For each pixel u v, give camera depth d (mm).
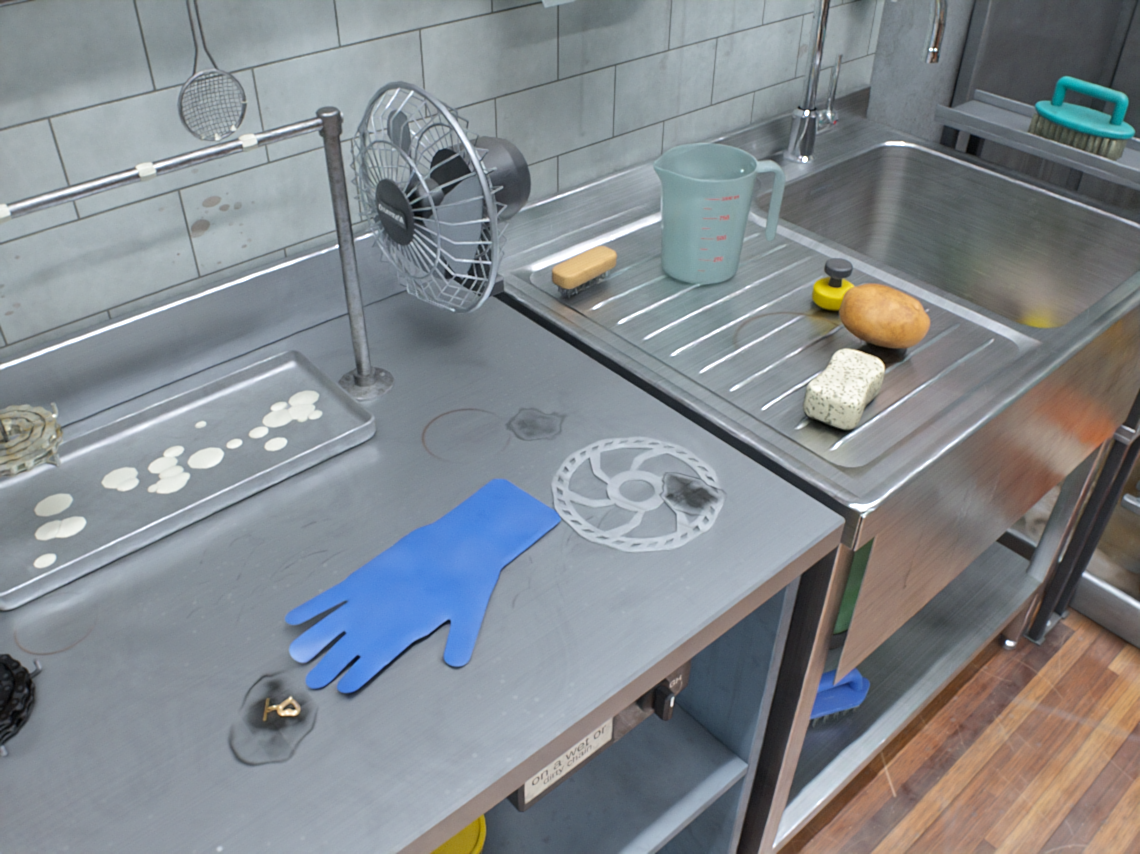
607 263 1225
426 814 643
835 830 1583
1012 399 1035
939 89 1864
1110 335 1180
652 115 1360
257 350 1088
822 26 1421
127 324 970
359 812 644
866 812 1608
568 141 1277
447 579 799
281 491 900
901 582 1089
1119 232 1405
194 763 672
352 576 798
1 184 843
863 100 1671
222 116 951
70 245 910
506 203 979
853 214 1650
